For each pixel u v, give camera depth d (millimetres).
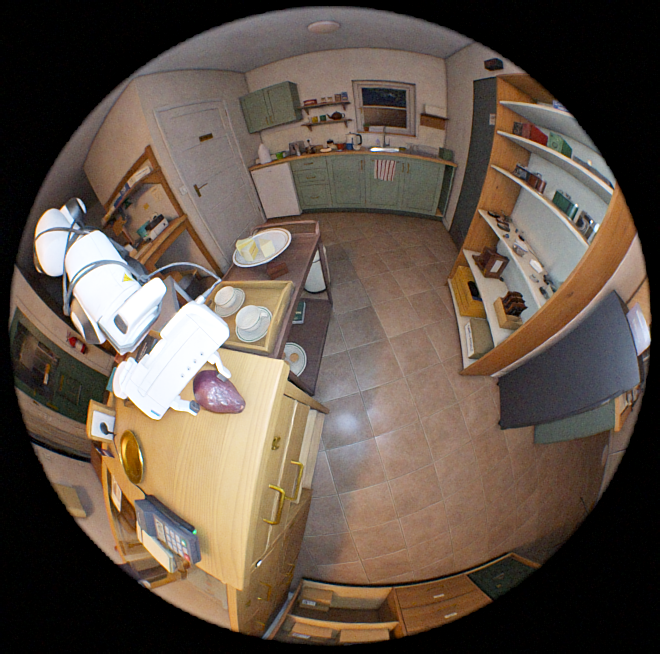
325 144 1777
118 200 657
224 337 225
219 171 1316
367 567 447
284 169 1737
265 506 255
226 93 675
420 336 1268
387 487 794
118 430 233
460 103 568
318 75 769
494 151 419
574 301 266
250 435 246
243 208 1932
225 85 559
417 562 397
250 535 155
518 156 343
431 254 1702
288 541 357
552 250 415
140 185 722
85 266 70
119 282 120
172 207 1088
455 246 1754
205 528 141
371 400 1094
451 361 1137
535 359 611
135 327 135
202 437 244
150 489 164
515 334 557
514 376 782
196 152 929
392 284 1540
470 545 350
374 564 457
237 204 1802
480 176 933
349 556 526
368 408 1071
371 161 1558
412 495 734
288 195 2078
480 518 479
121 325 111
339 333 1361
